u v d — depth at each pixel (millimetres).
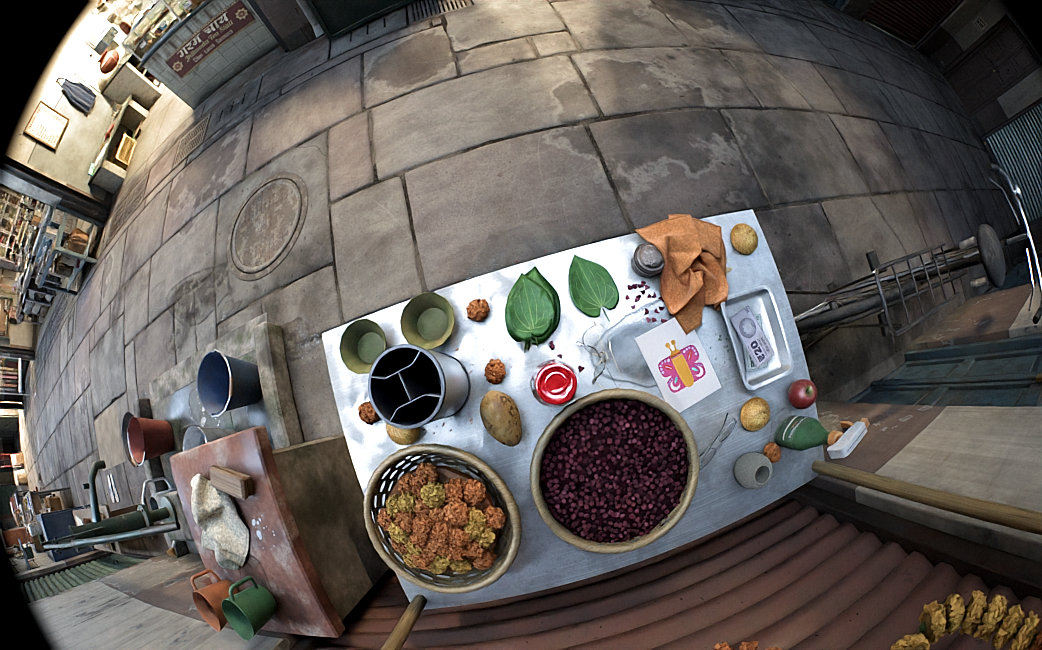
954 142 1578
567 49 1496
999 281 401
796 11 1625
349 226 1404
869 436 769
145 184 1465
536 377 473
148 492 1268
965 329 995
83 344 1346
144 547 1221
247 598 498
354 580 785
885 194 1463
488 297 705
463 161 1428
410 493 569
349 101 1471
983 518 193
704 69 1499
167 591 674
